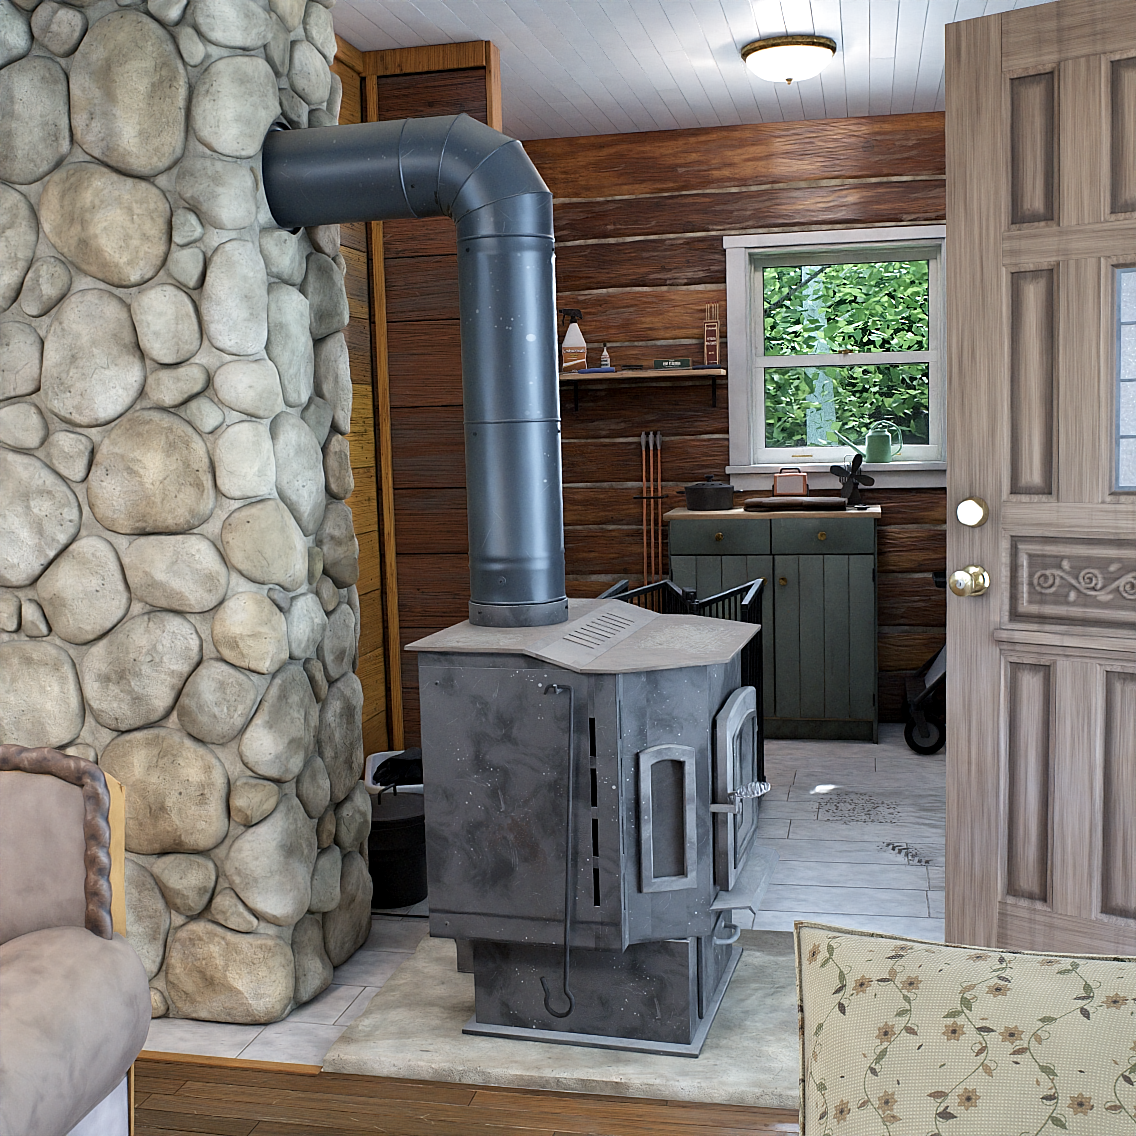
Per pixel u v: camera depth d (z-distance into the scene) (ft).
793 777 15.640
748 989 9.599
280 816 9.408
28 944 5.608
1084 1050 3.417
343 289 10.349
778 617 17.119
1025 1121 3.346
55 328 9.149
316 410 10.008
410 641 14.417
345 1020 9.536
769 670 17.219
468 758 8.590
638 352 18.428
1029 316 8.659
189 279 8.870
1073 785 8.777
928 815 14.000
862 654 16.946
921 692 16.852
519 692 8.442
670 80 15.338
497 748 8.526
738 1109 8.145
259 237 9.178
